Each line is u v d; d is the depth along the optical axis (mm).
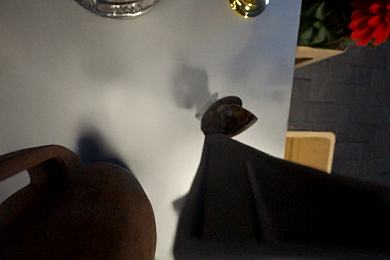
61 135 197
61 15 183
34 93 185
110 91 204
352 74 982
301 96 911
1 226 97
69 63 190
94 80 198
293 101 902
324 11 387
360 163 1092
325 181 64
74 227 97
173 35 214
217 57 232
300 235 55
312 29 419
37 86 185
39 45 181
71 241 89
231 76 241
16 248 79
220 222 62
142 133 219
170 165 234
